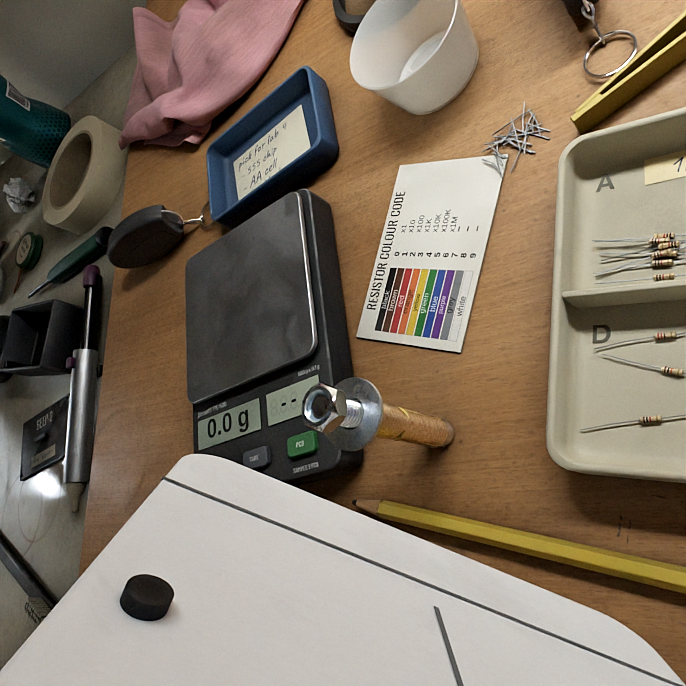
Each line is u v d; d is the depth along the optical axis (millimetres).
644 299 190
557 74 240
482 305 238
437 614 69
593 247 209
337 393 176
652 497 183
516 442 215
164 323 389
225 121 398
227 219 347
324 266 281
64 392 504
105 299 494
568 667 71
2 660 466
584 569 191
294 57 363
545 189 231
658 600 176
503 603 81
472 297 240
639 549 182
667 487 181
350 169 307
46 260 598
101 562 52
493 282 237
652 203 200
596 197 213
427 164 272
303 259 276
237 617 53
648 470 169
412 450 243
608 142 205
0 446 565
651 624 176
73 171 583
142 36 458
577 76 234
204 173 400
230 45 371
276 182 322
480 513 218
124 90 569
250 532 69
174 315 383
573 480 199
